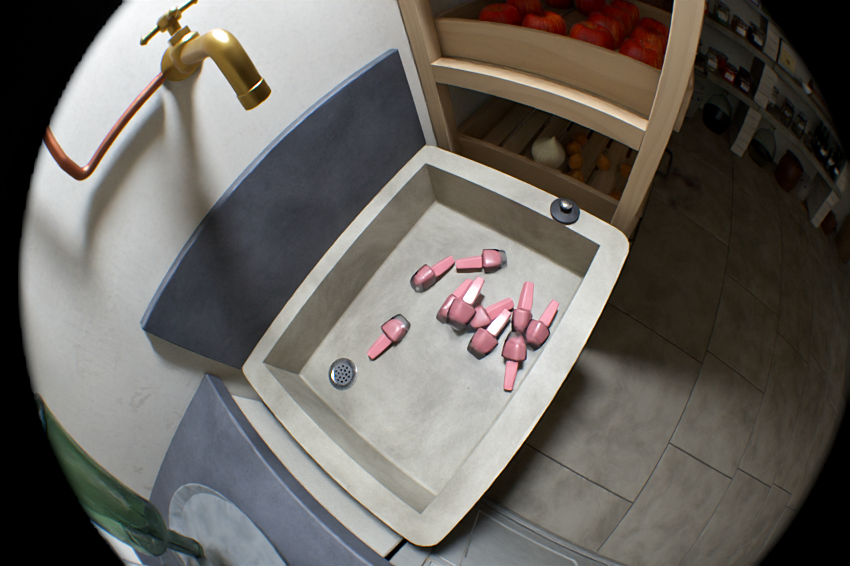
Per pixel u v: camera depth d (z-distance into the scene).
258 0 0.201
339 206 0.496
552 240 0.523
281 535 0.282
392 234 0.606
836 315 0.705
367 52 0.378
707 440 0.842
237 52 0.126
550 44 0.325
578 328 0.400
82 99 0.084
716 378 0.938
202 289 0.339
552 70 0.363
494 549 0.552
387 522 0.331
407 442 0.482
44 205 0.085
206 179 0.293
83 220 0.155
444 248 0.621
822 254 0.903
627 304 1.168
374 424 0.503
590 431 1.000
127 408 0.269
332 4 0.279
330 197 0.469
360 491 0.355
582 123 0.377
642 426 0.956
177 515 0.286
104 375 0.224
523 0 0.398
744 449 0.749
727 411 0.861
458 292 0.550
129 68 0.125
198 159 0.270
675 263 1.189
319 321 0.547
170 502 0.305
